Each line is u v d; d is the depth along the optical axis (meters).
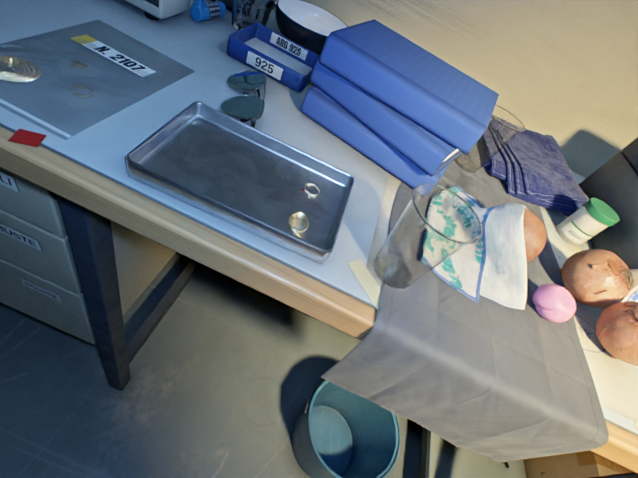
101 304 0.593
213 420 1.007
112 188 0.310
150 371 1.029
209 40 0.553
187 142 0.377
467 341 0.344
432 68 0.470
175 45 0.505
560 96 0.709
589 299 0.429
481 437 0.388
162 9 0.511
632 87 0.665
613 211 0.530
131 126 0.368
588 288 0.423
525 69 0.695
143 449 0.909
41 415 0.879
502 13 0.647
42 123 0.326
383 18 0.706
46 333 0.995
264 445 1.014
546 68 0.684
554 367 0.366
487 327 0.367
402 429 1.192
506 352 0.354
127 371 0.920
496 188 0.585
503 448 0.398
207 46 0.538
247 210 0.346
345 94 0.462
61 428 0.877
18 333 0.971
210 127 0.408
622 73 0.655
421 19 0.689
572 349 0.394
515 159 0.622
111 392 0.962
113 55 0.431
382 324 0.319
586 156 0.771
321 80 0.476
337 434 1.101
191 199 0.321
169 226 0.308
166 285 1.214
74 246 0.483
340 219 0.360
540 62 0.680
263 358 1.174
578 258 0.439
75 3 0.480
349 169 0.465
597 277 0.416
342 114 0.477
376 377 0.371
